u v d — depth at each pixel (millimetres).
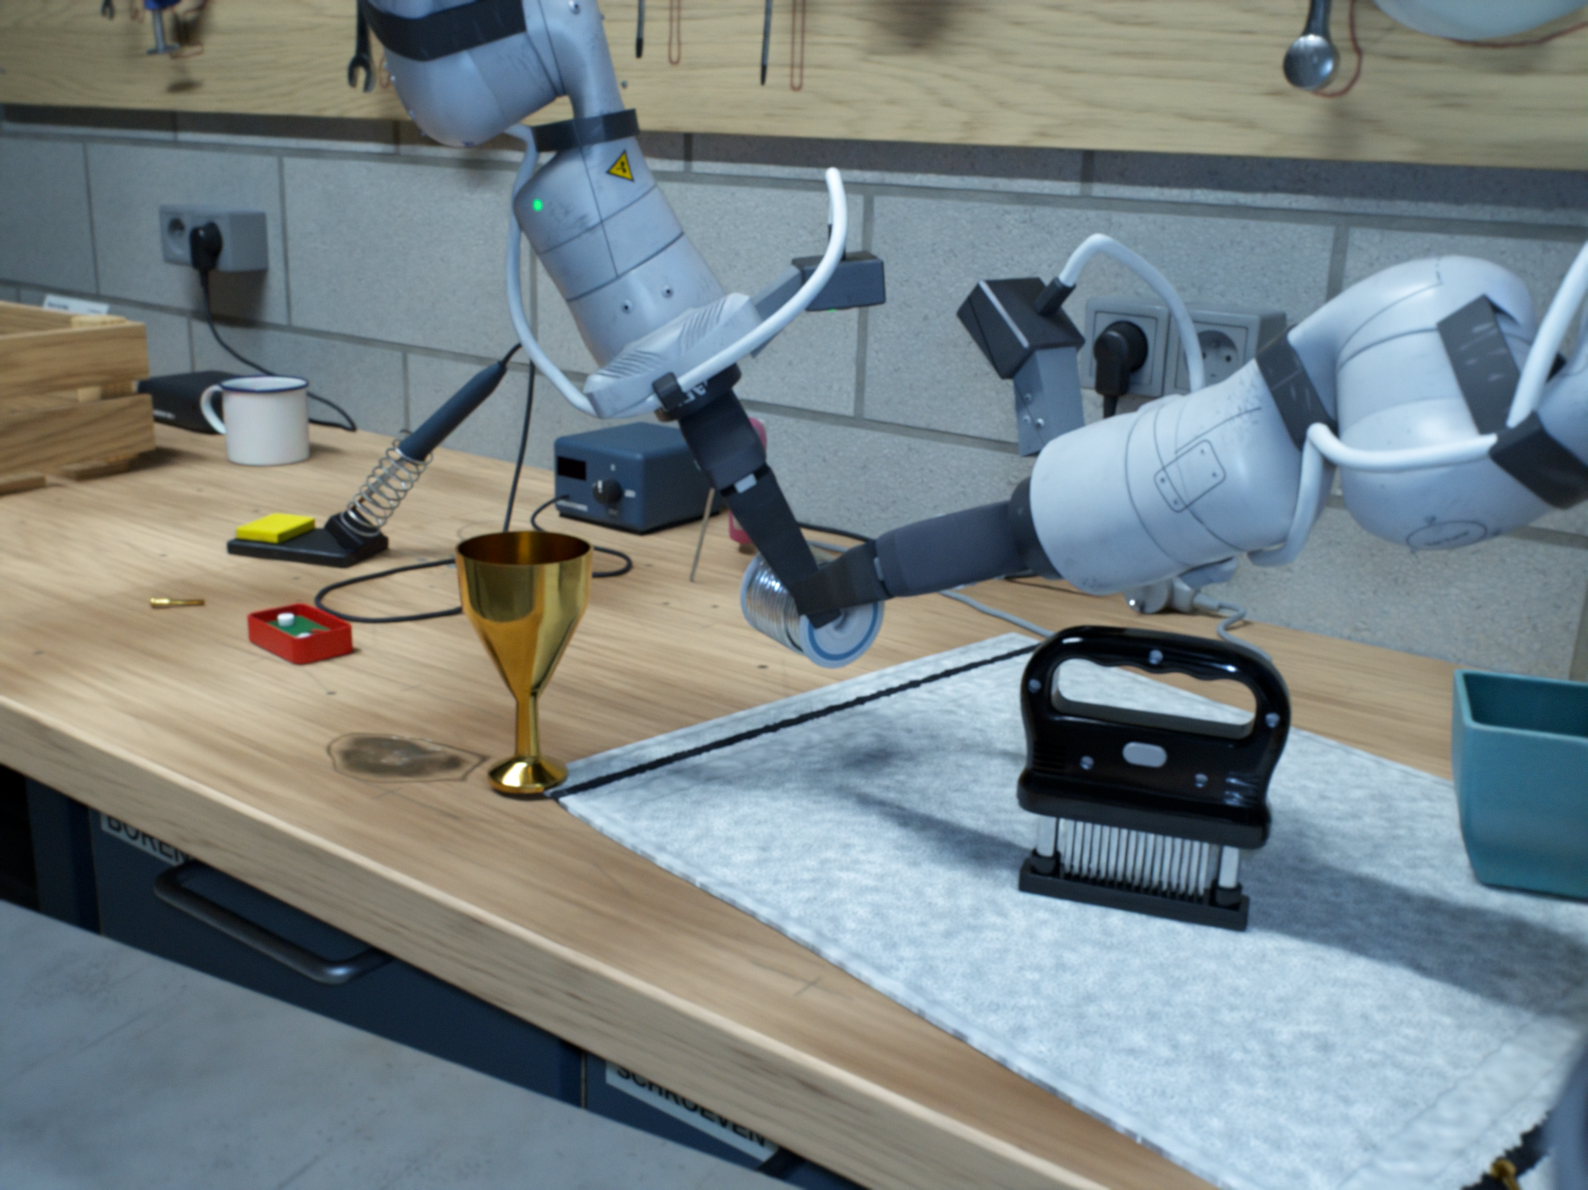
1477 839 757
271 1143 493
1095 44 1164
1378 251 1095
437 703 975
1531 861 754
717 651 1089
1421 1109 594
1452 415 539
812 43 1308
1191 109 1131
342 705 966
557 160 755
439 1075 530
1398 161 1056
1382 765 920
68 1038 544
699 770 878
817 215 1365
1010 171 1248
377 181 1690
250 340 1883
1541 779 734
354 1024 895
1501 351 525
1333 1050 631
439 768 877
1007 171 1249
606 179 749
